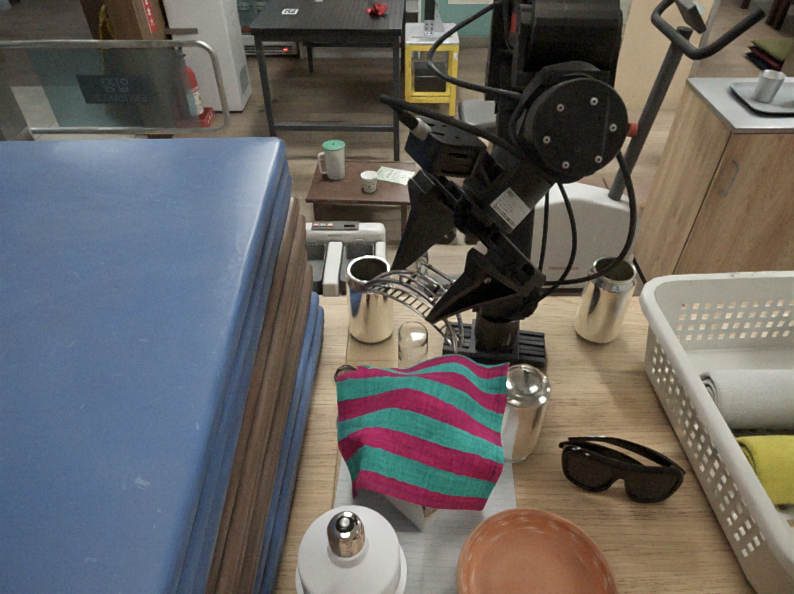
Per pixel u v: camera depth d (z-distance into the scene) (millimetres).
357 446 562
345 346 846
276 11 2988
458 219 472
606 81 396
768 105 1842
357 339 857
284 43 4403
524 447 670
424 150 405
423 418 580
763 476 611
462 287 454
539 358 799
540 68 436
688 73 3589
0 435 370
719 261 2083
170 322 446
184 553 327
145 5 3149
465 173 420
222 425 409
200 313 453
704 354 827
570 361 821
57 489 341
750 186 1873
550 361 821
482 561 602
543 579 586
